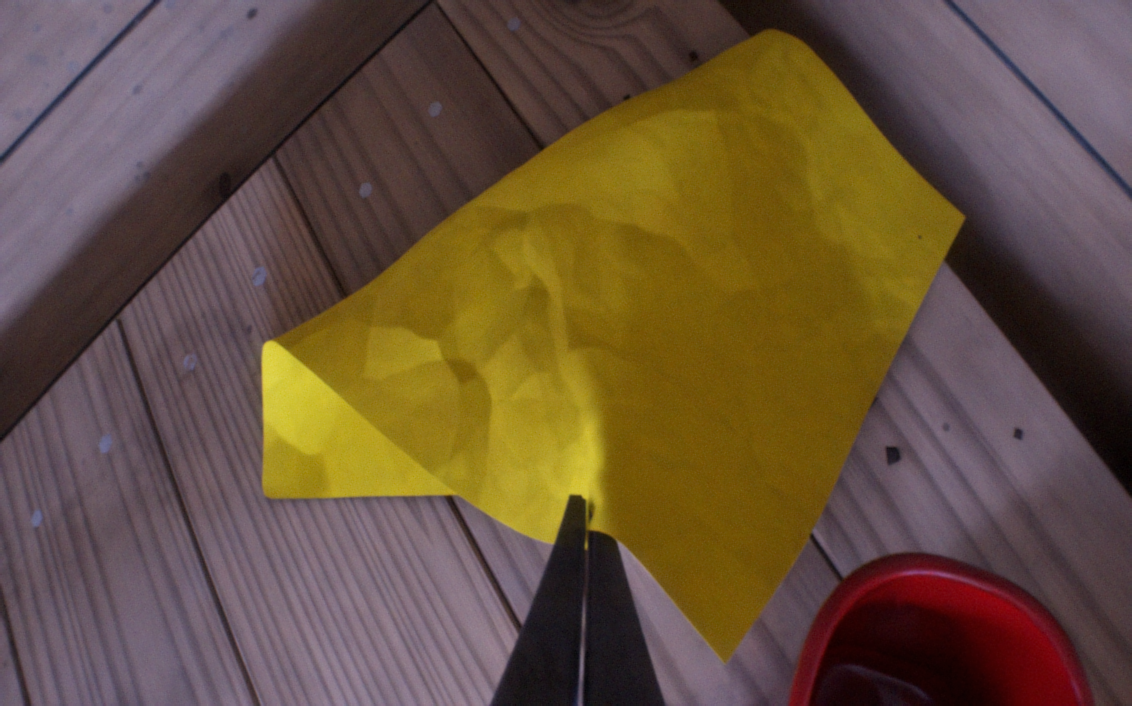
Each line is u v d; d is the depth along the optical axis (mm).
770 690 258
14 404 443
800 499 231
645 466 209
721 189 285
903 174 305
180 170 434
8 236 378
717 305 270
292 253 347
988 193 316
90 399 345
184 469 324
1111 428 312
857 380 270
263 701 288
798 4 373
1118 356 288
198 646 299
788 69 306
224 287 349
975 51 281
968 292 285
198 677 295
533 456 232
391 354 261
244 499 315
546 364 247
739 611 187
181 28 382
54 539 327
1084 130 251
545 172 287
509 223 275
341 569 298
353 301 288
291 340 280
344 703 282
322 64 460
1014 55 264
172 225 453
